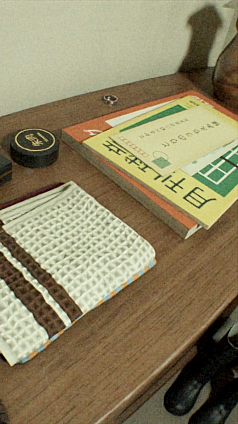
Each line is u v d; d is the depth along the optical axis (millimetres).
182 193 411
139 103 604
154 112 542
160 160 446
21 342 255
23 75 496
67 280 292
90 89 616
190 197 409
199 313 325
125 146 453
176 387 1155
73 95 596
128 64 644
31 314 268
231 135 534
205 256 378
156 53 679
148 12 588
